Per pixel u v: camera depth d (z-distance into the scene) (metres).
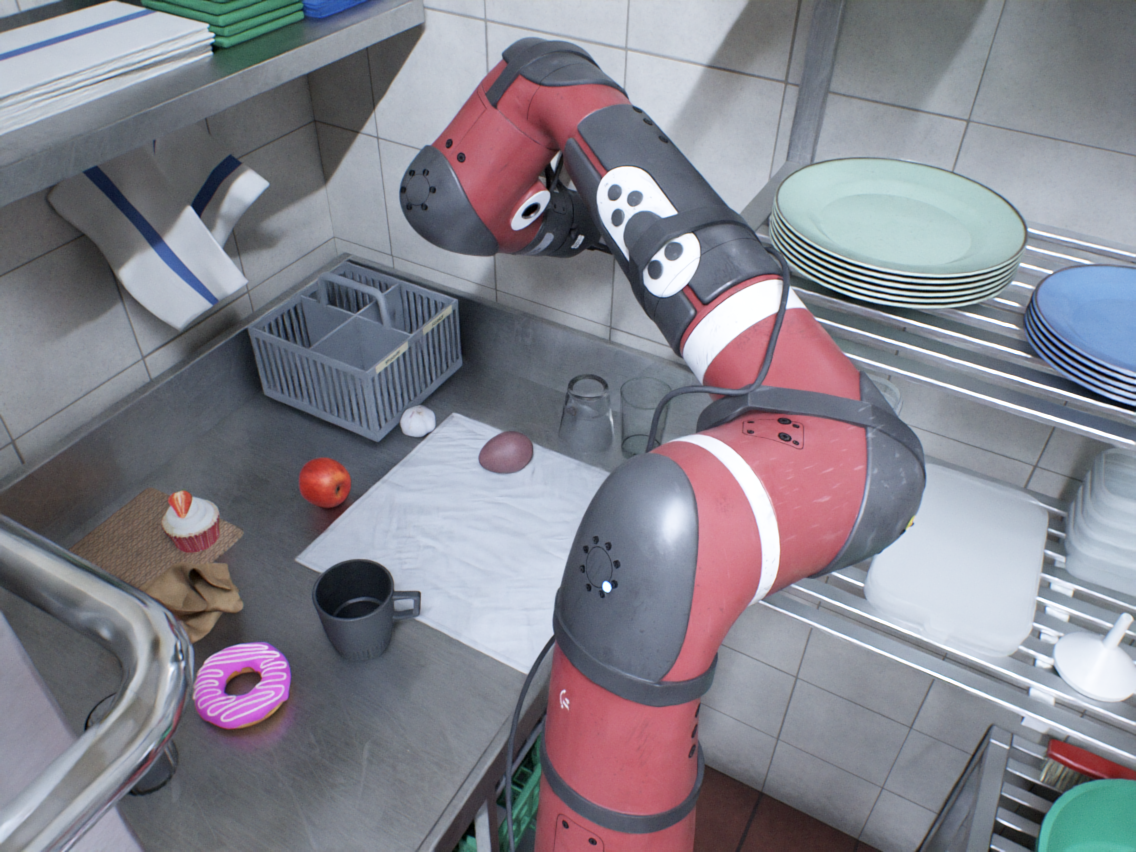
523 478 1.304
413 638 1.093
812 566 0.523
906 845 1.733
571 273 1.333
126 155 1.052
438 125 1.296
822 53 0.973
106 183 1.063
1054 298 0.772
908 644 1.431
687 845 0.577
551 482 1.300
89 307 1.162
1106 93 0.884
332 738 0.991
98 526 1.207
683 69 1.076
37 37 0.914
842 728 1.627
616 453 1.353
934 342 0.787
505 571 1.173
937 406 1.168
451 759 0.976
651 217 0.626
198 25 0.956
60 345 1.143
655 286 0.633
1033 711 0.904
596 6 1.083
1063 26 0.870
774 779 1.820
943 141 0.982
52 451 1.146
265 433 1.364
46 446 1.174
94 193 1.064
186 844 0.900
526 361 1.458
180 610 1.048
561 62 0.704
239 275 1.153
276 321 1.419
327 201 1.491
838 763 1.690
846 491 0.520
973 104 0.947
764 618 1.560
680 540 0.466
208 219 1.219
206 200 1.189
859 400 0.563
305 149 1.408
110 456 1.220
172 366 1.285
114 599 0.364
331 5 1.095
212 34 0.961
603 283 1.315
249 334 1.345
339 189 1.465
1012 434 1.139
